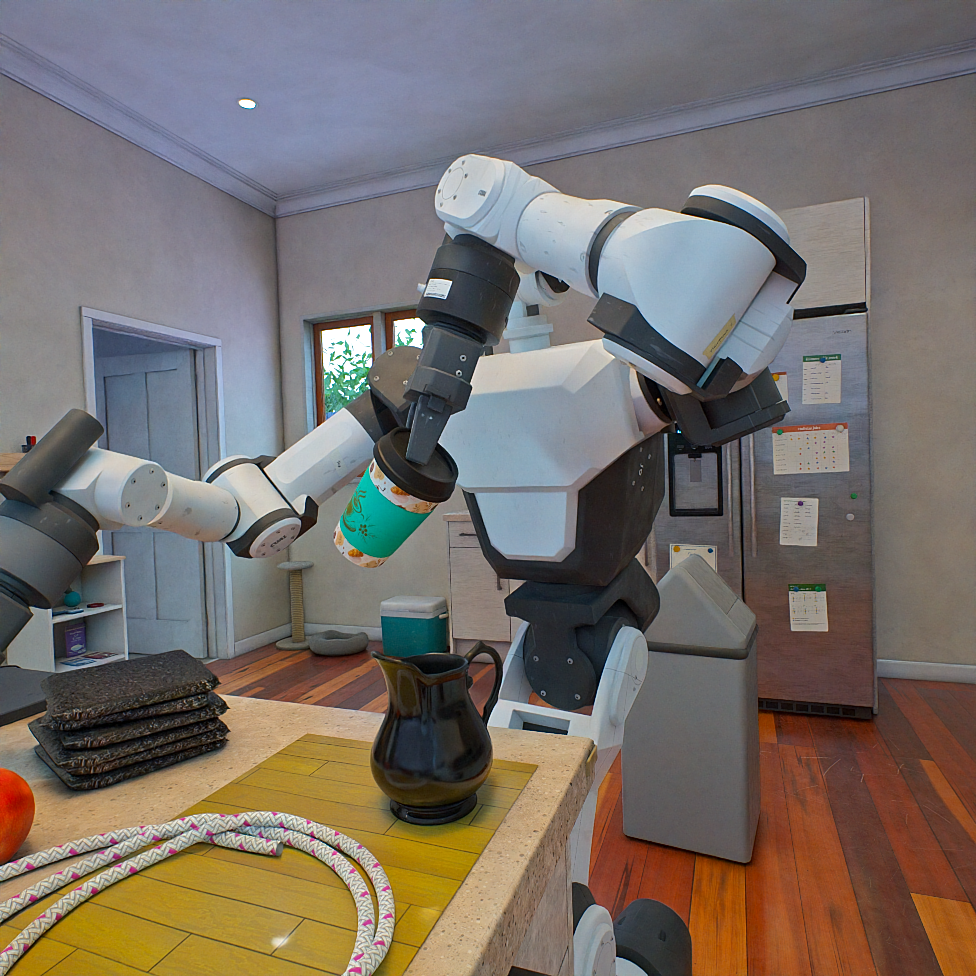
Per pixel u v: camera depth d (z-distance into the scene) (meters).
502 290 0.623
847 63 3.261
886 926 1.609
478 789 0.517
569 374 0.725
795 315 3.109
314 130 3.726
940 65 3.226
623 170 3.826
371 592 4.545
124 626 3.147
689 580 1.905
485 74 3.253
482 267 0.609
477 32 2.939
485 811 0.483
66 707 0.537
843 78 3.346
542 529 0.797
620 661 0.851
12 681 0.804
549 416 0.741
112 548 4.424
